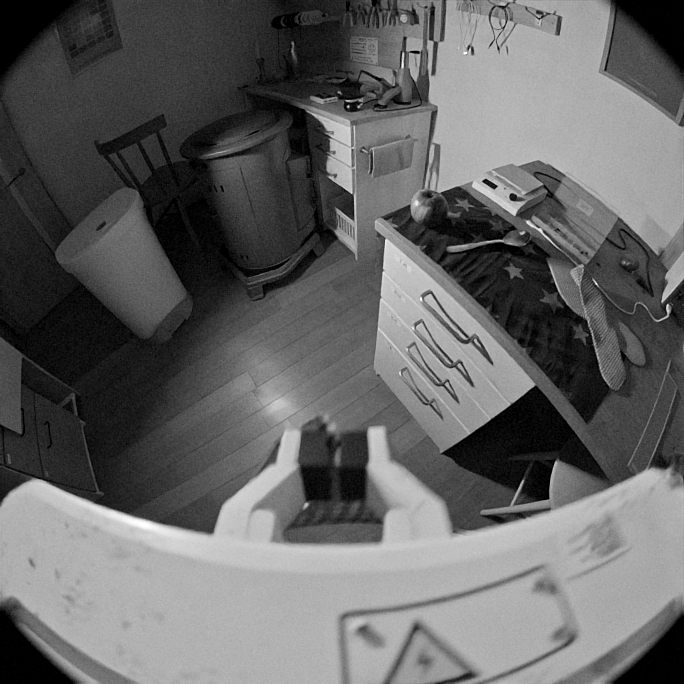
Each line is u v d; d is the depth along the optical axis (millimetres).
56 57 477
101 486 964
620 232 560
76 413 1082
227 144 823
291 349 1274
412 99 999
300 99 1032
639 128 380
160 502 955
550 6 298
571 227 561
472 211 573
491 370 518
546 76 523
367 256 1519
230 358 1265
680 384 344
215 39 1043
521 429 1052
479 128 889
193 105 1345
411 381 883
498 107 758
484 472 985
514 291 465
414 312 659
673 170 354
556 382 381
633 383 365
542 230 536
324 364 1235
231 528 58
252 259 1289
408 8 639
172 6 692
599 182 619
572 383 378
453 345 591
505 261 498
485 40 578
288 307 1382
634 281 480
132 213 856
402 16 653
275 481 74
